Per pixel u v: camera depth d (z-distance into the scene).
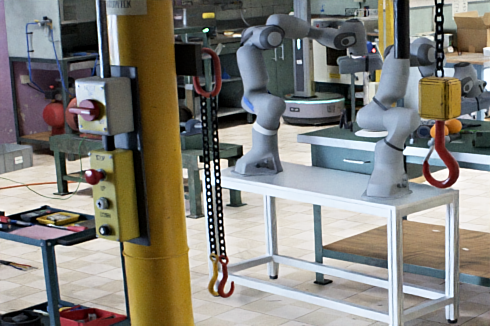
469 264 5.134
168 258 2.562
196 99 9.577
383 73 4.603
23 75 8.688
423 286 5.416
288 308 5.117
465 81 4.998
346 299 5.236
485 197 7.181
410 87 8.665
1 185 7.676
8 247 6.137
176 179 2.537
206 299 5.247
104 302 5.210
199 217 6.727
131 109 2.419
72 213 4.575
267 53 9.955
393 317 4.620
